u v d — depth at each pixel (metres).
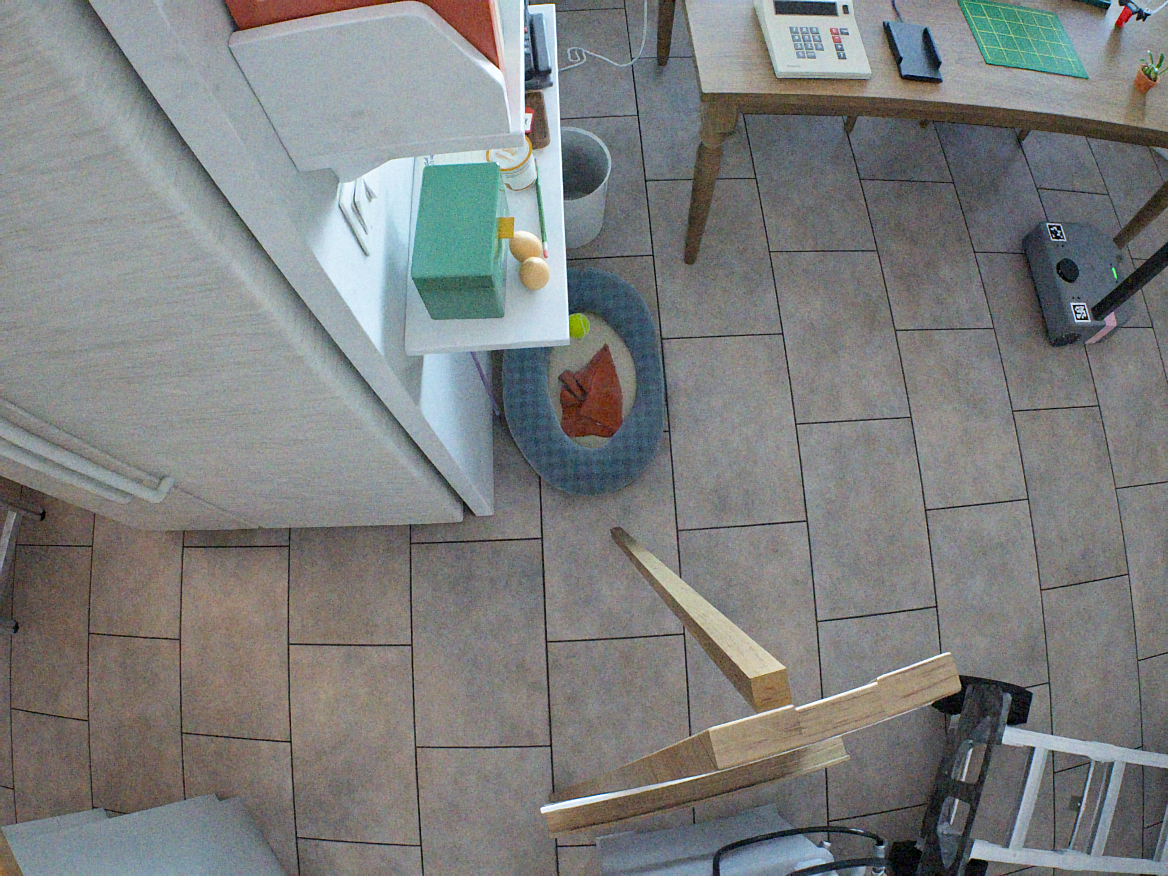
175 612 1.846
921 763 1.685
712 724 1.742
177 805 1.412
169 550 1.897
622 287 1.934
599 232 2.136
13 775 1.696
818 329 2.032
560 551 1.877
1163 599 1.765
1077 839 1.584
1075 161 2.206
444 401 1.335
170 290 0.654
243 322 0.734
